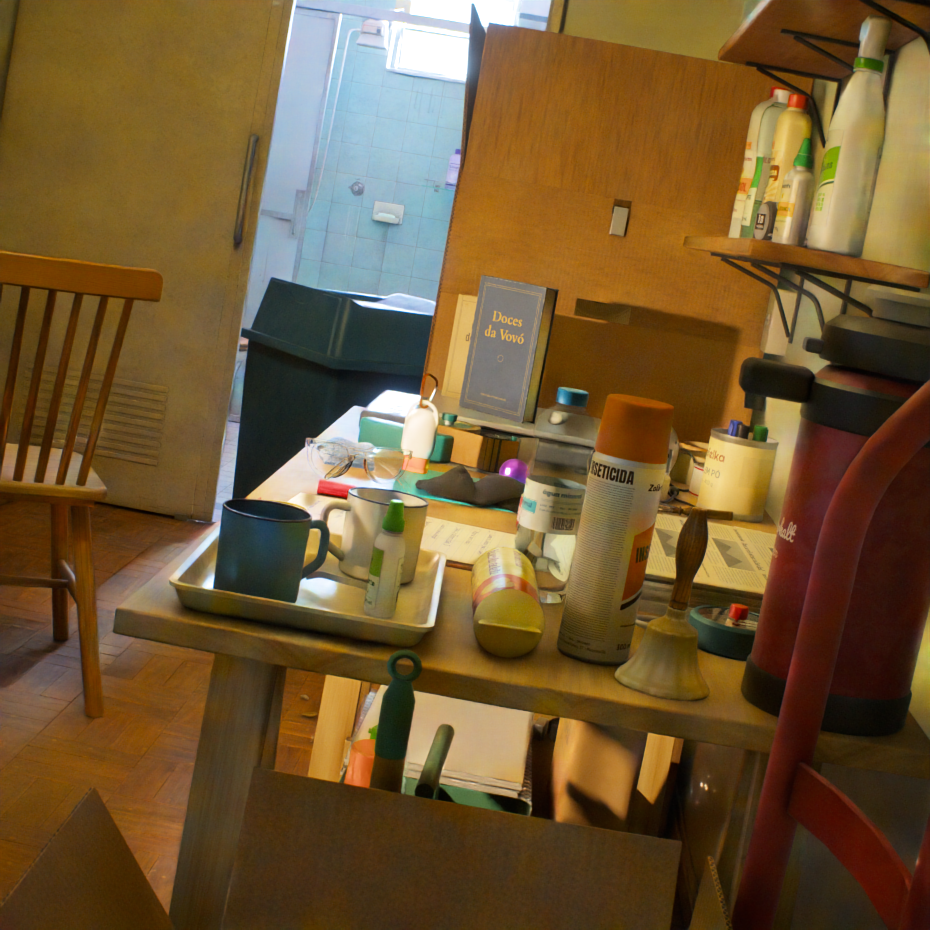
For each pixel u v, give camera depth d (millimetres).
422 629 1300
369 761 1700
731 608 1499
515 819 1015
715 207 2768
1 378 4919
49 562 4163
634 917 998
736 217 2519
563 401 1542
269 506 1404
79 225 4833
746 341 2801
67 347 2913
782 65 2547
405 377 4035
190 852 1441
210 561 1449
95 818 929
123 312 2944
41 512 4711
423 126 7635
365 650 1290
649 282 2795
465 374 2544
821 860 1757
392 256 7738
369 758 1699
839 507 859
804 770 870
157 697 3260
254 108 4752
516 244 2798
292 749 3103
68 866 865
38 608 3727
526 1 7528
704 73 2706
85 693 3074
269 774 1017
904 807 1466
